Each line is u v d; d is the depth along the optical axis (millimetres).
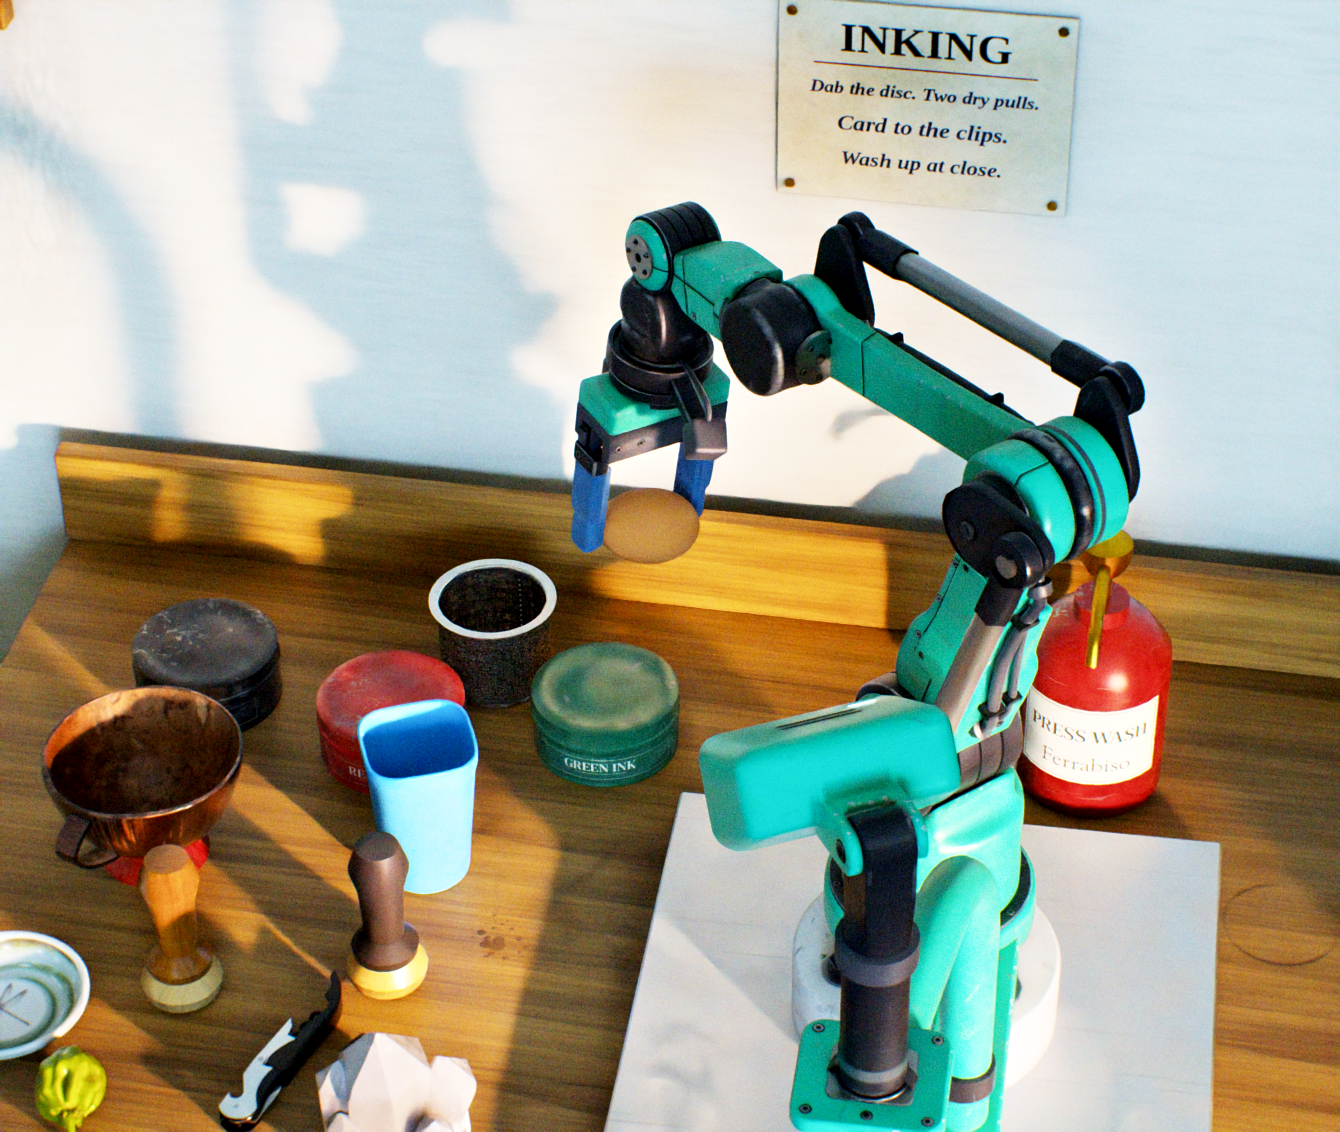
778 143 1966
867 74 1927
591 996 1877
